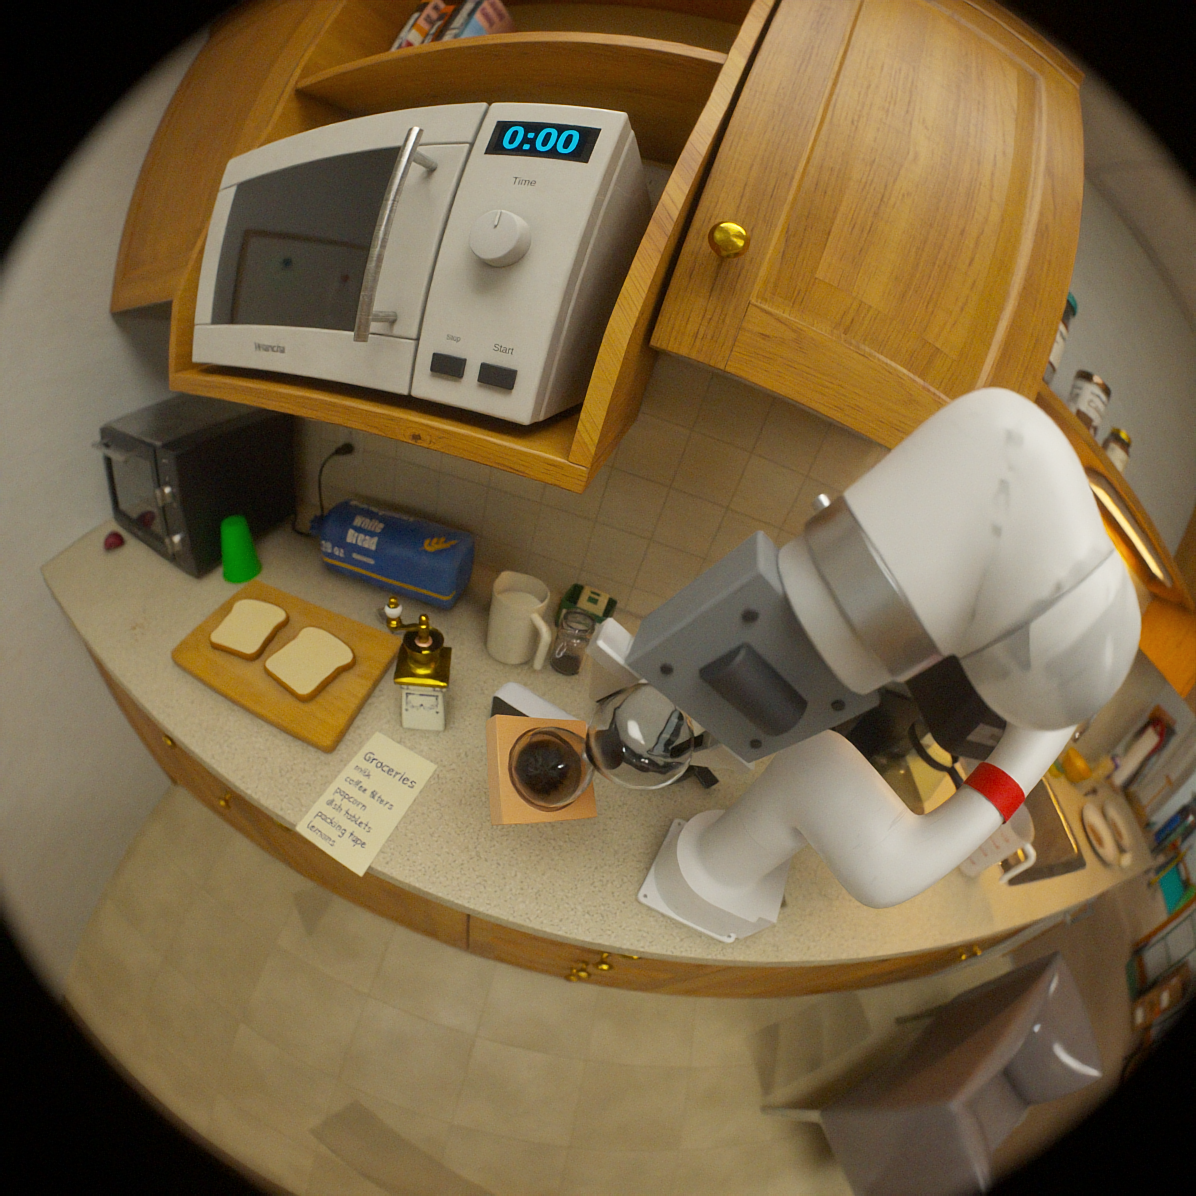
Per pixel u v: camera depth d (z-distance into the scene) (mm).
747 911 346
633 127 342
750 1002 889
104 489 459
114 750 545
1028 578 85
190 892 578
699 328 319
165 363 519
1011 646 91
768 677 164
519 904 360
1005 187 165
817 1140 403
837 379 321
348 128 164
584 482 316
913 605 114
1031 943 983
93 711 476
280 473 661
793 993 761
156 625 411
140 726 559
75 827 315
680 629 170
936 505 106
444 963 810
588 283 293
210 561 533
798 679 167
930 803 627
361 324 233
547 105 169
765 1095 592
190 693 373
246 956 544
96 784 447
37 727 257
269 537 685
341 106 233
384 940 797
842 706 166
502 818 255
